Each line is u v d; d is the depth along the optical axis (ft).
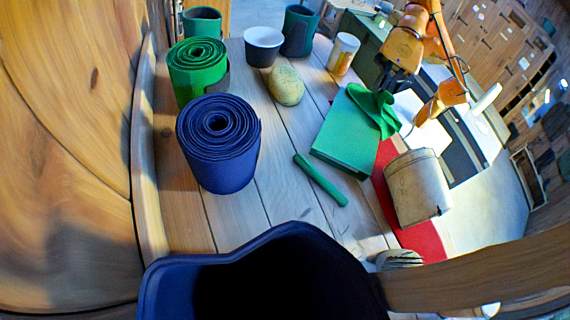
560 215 2.798
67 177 0.325
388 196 1.244
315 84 1.635
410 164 1.022
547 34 2.821
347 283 0.317
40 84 0.220
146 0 1.296
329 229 1.074
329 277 0.392
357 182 1.266
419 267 0.200
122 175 0.704
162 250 0.747
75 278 0.224
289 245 0.489
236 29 6.865
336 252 0.284
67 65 0.338
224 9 4.706
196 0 4.131
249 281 0.850
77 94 0.411
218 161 0.744
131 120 0.938
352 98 1.502
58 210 0.256
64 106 0.339
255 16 7.658
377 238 1.090
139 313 0.167
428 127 3.567
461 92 1.611
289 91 1.351
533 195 6.020
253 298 0.810
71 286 0.196
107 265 0.385
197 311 0.460
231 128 0.830
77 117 0.411
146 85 1.108
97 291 0.280
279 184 1.152
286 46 1.661
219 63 1.004
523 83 4.783
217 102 0.886
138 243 0.660
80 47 0.402
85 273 0.270
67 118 0.354
